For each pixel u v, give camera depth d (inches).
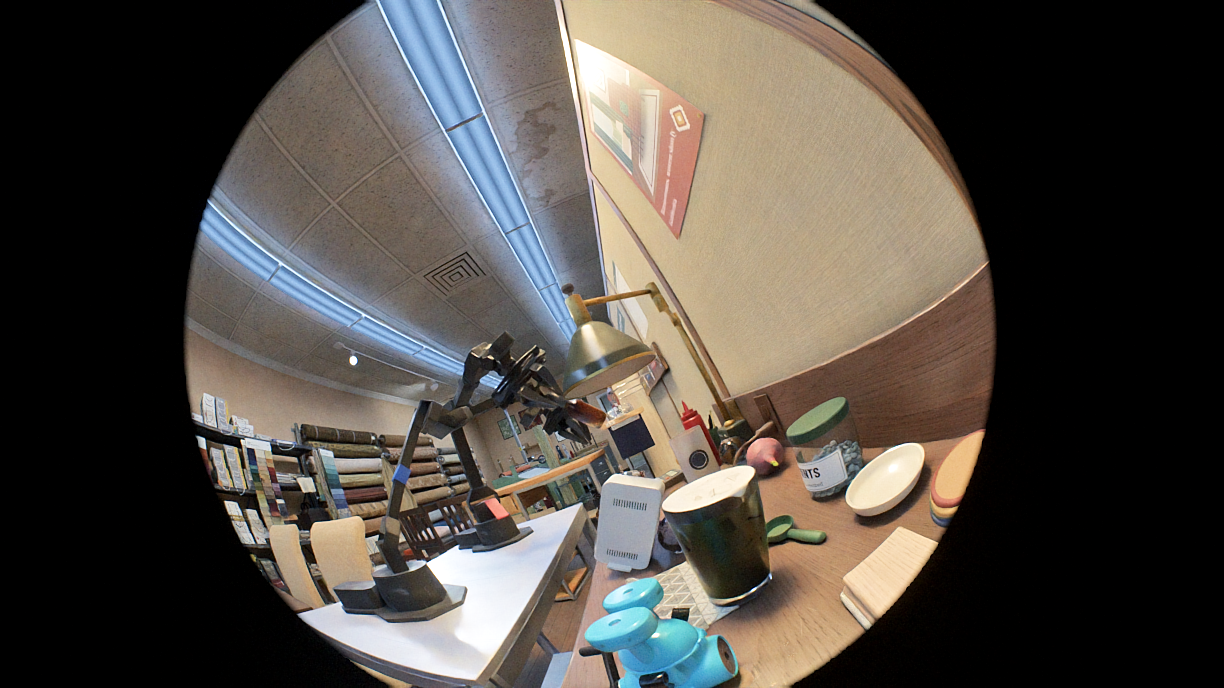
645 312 58.86
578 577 74.97
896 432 8.68
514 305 157.76
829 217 10.91
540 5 34.41
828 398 14.57
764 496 15.58
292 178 40.10
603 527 15.16
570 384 19.81
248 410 59.82
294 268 62.72
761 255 18.30
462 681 4.20
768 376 23.98
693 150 19.03
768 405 22.68
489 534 29.34
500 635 8.50
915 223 5.68
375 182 61.09
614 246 57.78
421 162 64.47
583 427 30.55
